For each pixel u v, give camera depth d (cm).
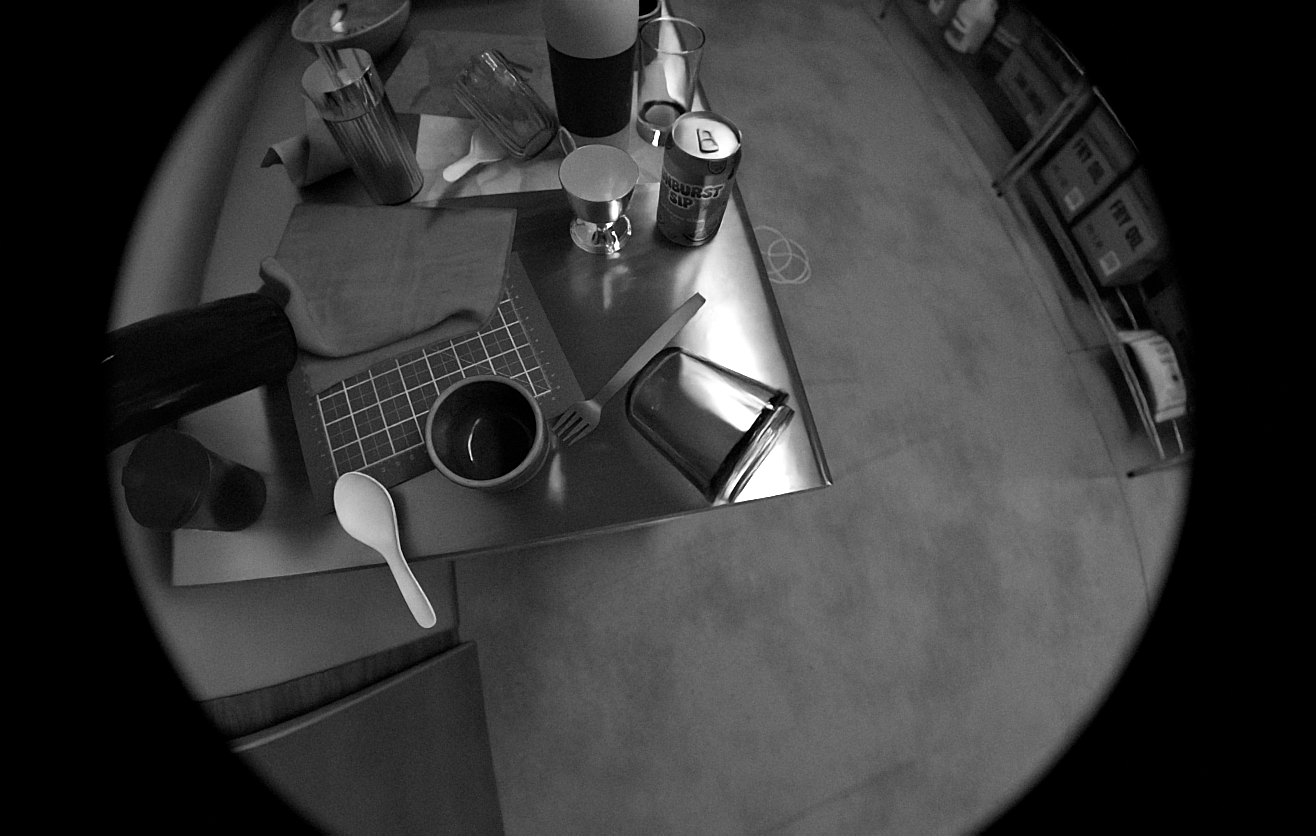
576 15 34.5
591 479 39.5
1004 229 171.2
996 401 145.0
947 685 115.4
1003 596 124.2
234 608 44.0
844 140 179.8
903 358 147.7
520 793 101.4
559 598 117.4
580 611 116.7
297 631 53.9
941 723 111.9
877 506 130.9
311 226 46.0
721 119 39.6
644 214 49.2
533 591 117.5
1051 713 113.0
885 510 130.6
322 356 41.0
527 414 38.8
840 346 147.4
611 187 45.1
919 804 104.5
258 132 50.6
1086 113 147.8
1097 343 156.8
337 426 39.1
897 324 151.8
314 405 39.6
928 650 118.3
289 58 55.8
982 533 130.1
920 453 137.2
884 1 224.0
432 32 57.9
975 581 125.2
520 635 113.8
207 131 46.2
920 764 108.2
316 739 45.0
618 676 112.2
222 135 49.5
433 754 73.0
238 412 39.1
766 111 182.0
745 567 123.0
